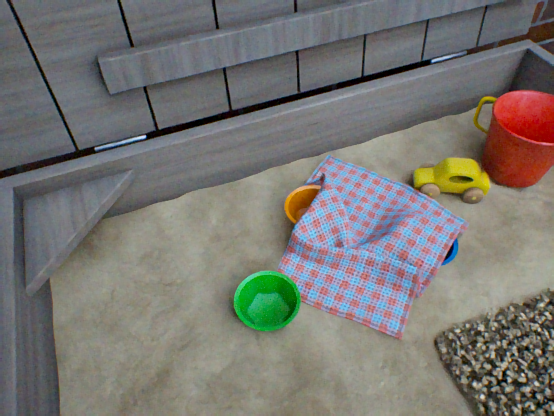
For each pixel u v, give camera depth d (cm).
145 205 79.0
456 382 63.7
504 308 71.0
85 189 69.5
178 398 57.6
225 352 62.0
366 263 68.1
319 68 76.6
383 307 65.2
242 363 60.5
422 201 77.4
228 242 74.0
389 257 67.6
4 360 49.0
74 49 60.4
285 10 68.0
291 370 60.2
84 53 61.2
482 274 68.4
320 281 68.3
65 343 63.0
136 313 65.6
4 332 51.1
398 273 66.0
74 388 59.0
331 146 86.6
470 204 77.5
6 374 48.0
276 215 76.9
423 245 67.4
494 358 63.7
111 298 67.9
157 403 57.2
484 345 66.1
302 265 70.2
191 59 64.8
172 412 56.6
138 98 68.0
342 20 69.9
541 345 65.0
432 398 56.9
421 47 81.9
